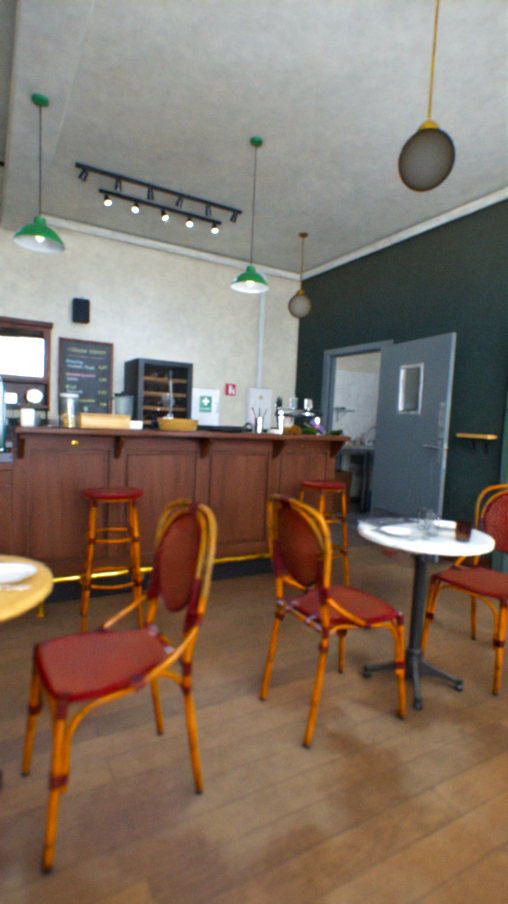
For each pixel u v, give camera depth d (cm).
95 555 314.7
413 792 160.2
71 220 496.3
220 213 463.1
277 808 150.9
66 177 406.4
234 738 182.7
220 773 164.5
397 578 382.8
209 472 349.9
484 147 335.1
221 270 590.8
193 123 323.1
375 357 728.5
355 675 232.5
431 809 153.5
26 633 260.0
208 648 252.5
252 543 371.7
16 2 231.4
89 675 138.9
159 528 177.9
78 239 507.3
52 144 317.2
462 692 222.1
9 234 475.8
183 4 230.4
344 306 570.1
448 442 441.8
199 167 379.6
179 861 131.5
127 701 203.0
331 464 403.2
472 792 161.5
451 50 250.7
